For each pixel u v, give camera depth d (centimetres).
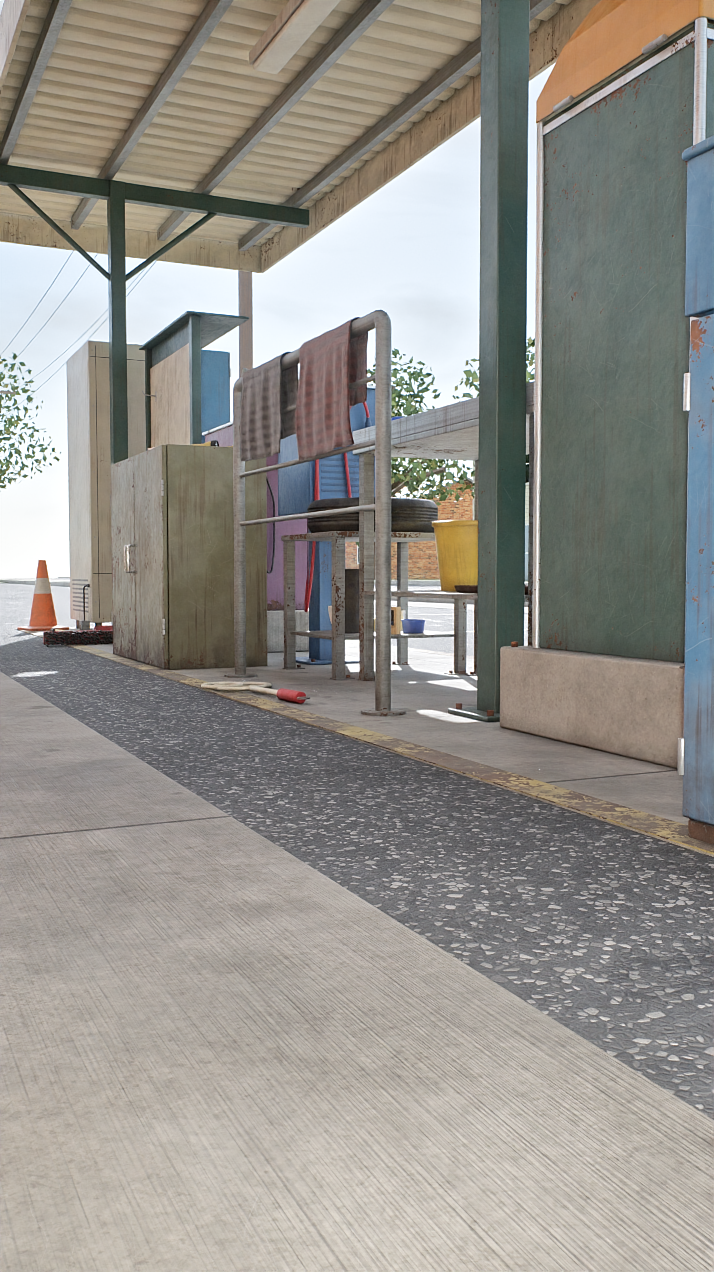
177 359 607.1
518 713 255.9
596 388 236.1
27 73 529.7
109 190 658.1
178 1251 60.9
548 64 483.1
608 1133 73.7
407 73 533.6
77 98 565.2
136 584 459.3
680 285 211.8
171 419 621.2
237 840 154.6
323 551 453.9
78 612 722.1
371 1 460.6
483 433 281.9
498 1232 62.6
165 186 691.9
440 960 106.6
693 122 207.5
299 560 523.7
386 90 555.9
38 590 722.2
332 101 565.2
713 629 146.6
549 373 251.6
